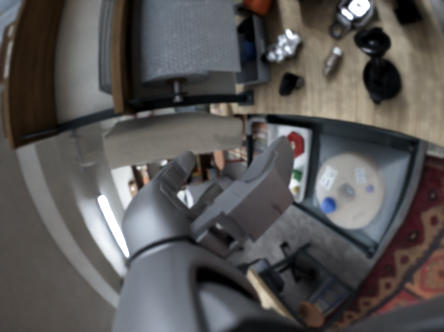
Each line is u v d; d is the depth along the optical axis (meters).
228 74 0.498
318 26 0.197
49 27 0.143
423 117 0.085
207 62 0.304
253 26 0.350
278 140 0.103
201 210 0.165
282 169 0.091
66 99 0.313
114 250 1.936
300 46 0.265
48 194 0.662
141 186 3.182
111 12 0.153
